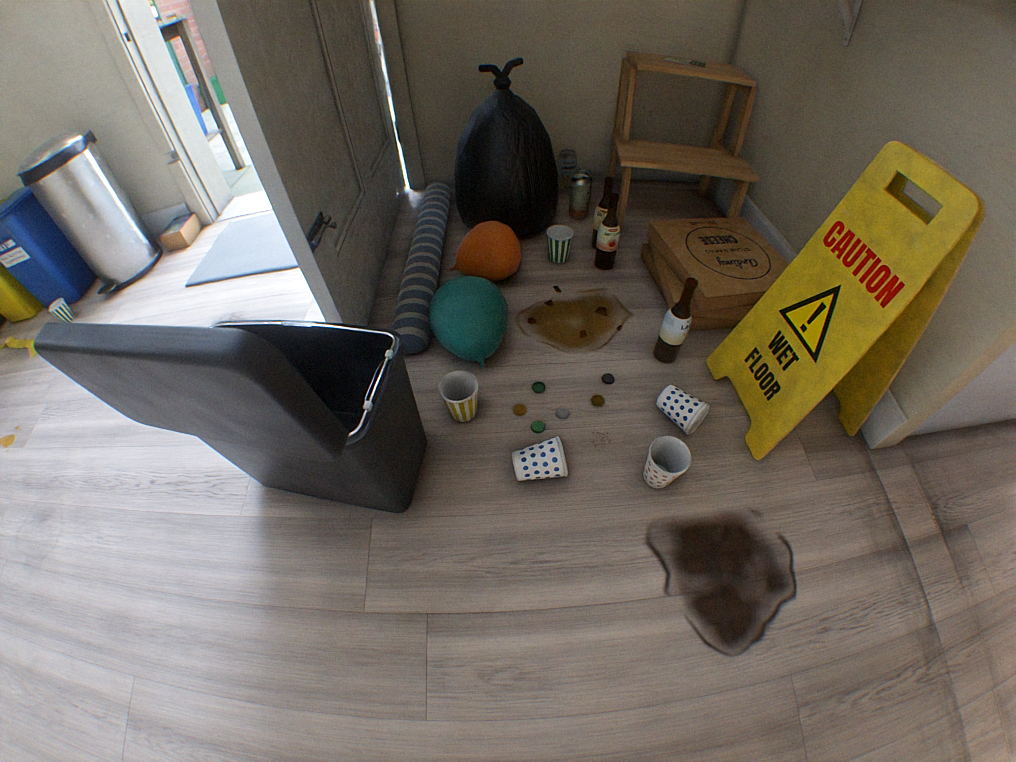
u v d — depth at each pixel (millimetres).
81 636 567
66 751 428
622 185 1145
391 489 652
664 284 1002
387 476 617
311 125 688
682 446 709
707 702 531
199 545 702
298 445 418
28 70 773
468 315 832
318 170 738
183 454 828
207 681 552
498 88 957
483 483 778
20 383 1011
